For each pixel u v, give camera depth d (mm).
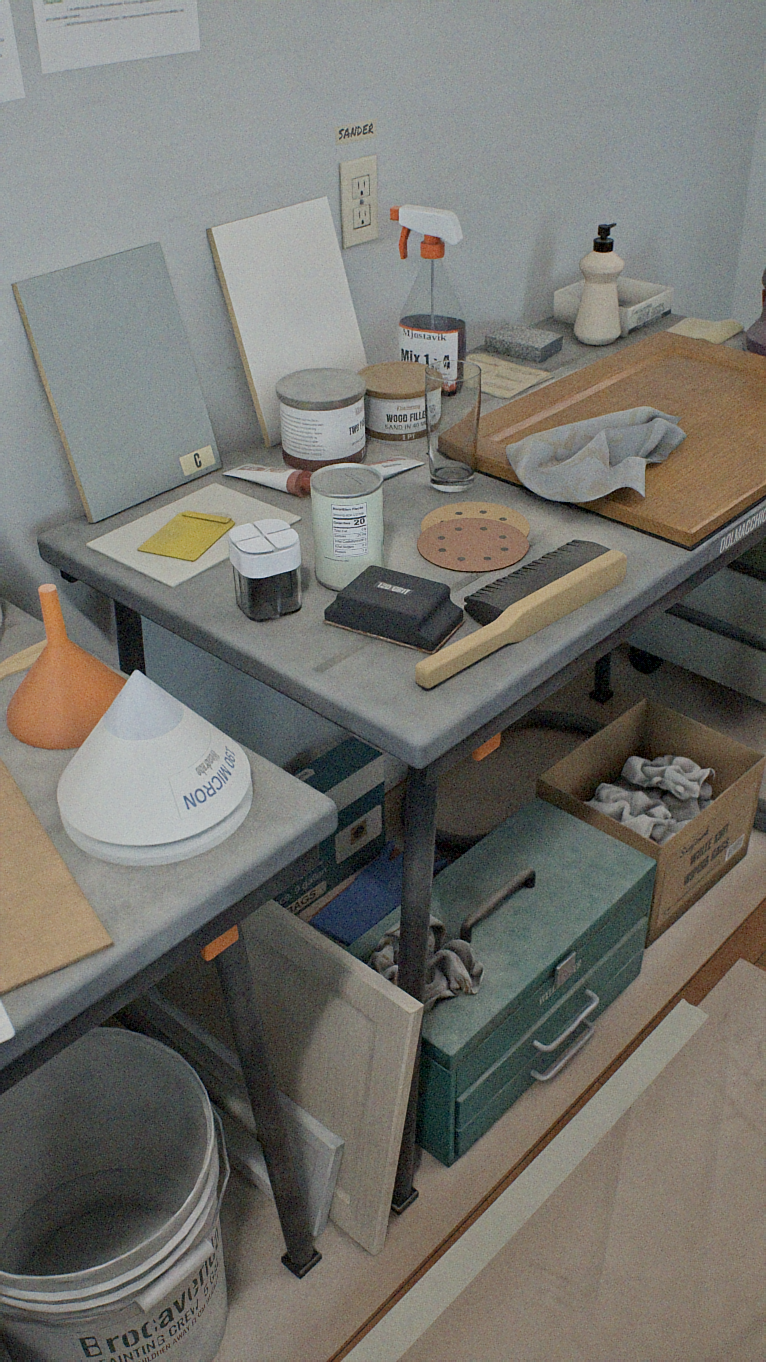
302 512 1455
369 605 1206
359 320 1765
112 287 1410
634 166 2125
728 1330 1440
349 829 2032
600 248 1818
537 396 1676
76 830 984
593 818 1898
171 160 1425
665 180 2214
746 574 2250
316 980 1459
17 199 1301
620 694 2508
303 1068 1517
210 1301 1356
